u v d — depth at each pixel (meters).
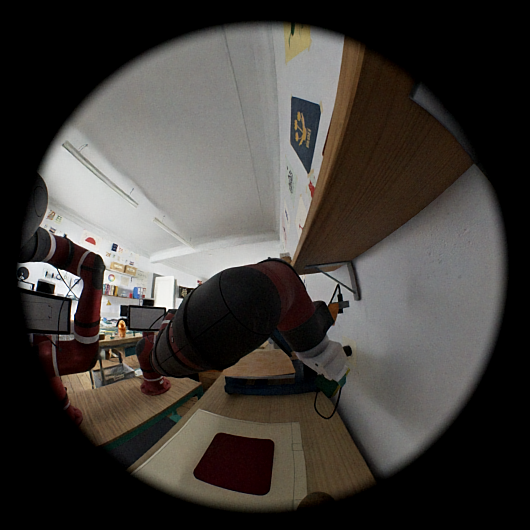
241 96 0.429
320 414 0.225
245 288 0.083
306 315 0.177
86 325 0.142
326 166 0.065
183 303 0.098
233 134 0.762
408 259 0.112
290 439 0.152
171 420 0.367
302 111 0.262
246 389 0.389
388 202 0.080
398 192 0.064
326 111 0.161
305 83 0.142
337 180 0.069
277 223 2.254
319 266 0.294
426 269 0.081
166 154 0.762
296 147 0.476
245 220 2.149
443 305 0.052
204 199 1.531
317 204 0.098
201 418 0.221
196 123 0.578
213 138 0.762
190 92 0.303
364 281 0.230
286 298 0.121
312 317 0.179
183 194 1.351
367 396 0.145
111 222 1.278
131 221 1.480
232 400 0.348
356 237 0.156
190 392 0.453
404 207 0.080
